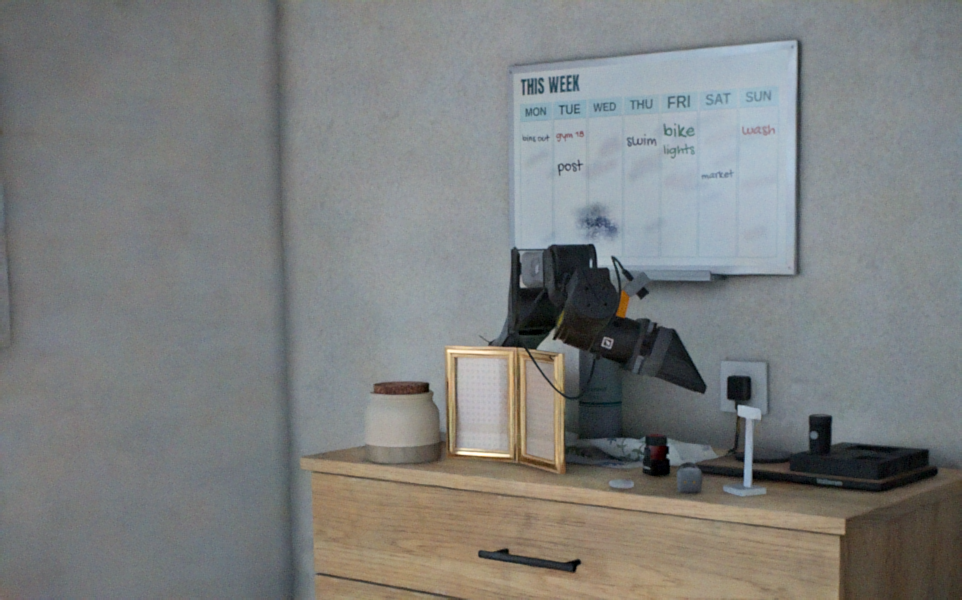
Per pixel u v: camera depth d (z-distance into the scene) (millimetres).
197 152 2976
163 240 2927
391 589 2460
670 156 2570
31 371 2721
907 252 2348
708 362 2583
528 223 2765
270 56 3104
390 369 3024
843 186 2400
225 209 3041
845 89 2380
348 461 2476
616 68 2616
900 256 2355
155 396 2939
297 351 3177
